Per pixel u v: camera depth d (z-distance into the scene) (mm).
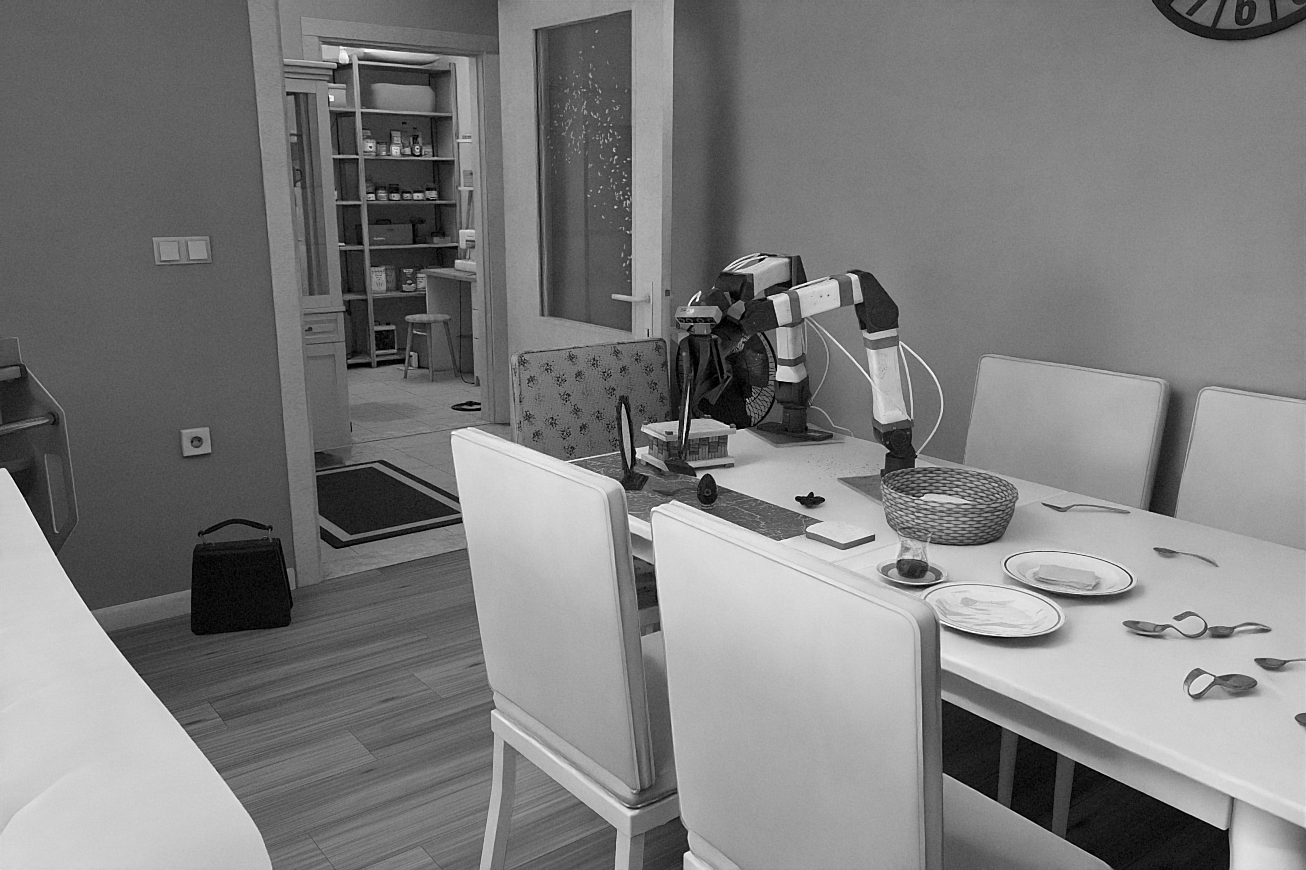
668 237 3351
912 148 2971
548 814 2430
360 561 4001
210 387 3450
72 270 3150
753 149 3466
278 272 3496
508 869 2239
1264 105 2255
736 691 1402
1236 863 1266
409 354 7528
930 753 1169
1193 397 2455
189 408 3424
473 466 1857
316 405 5197
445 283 7830
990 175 2789
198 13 3221
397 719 2850
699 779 1549
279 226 3469
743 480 2352
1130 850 2323
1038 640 1547
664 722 1902
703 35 3577
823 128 3217
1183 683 1373
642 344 2963
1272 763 1230
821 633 1233
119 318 3250
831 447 2645
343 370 5242
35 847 843
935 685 1156
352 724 2824
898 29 2953
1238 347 2363
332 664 3169
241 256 3429
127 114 3158
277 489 3650
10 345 2498
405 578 3845
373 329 7985
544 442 2798
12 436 2593
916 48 2915
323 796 2499
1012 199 2748
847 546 1917
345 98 7574
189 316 3369
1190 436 2359
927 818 1191
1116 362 2589
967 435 2799
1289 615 1645
